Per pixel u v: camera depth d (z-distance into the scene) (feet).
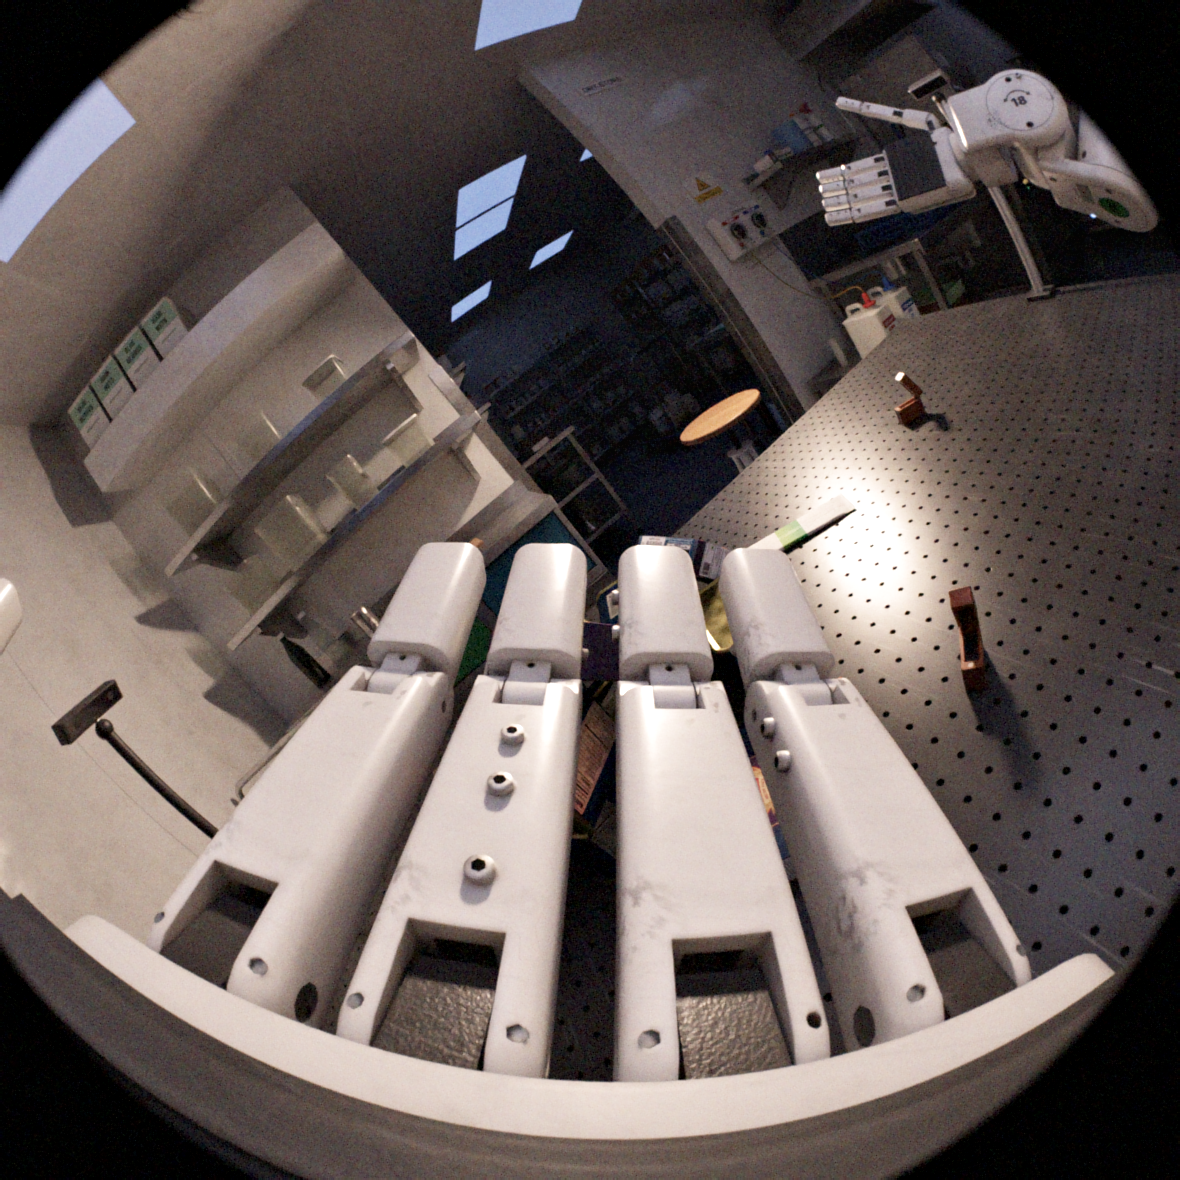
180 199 3.151
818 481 2.218
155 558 4.972
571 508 13.911
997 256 6.061
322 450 5.380
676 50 5.092
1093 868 0.415
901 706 1.046
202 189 3.292
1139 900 0.291
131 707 3.435
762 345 6.566
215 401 4.758
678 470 13.029
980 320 2.217
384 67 3.396
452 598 0.258
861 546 1.636
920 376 2.270
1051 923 0.413
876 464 1.962
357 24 2.470
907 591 1.313
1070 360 1.330
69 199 1.832
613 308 20.233
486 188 8.486
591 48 4.819
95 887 1.852
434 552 0.290
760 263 6.302
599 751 1.085
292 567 5.550
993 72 4.634
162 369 3.797
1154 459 0.754
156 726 3.619
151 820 2.820
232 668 5.534
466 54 3.920
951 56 3.770
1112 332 1.164
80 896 1.675
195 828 3.231
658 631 0.232
